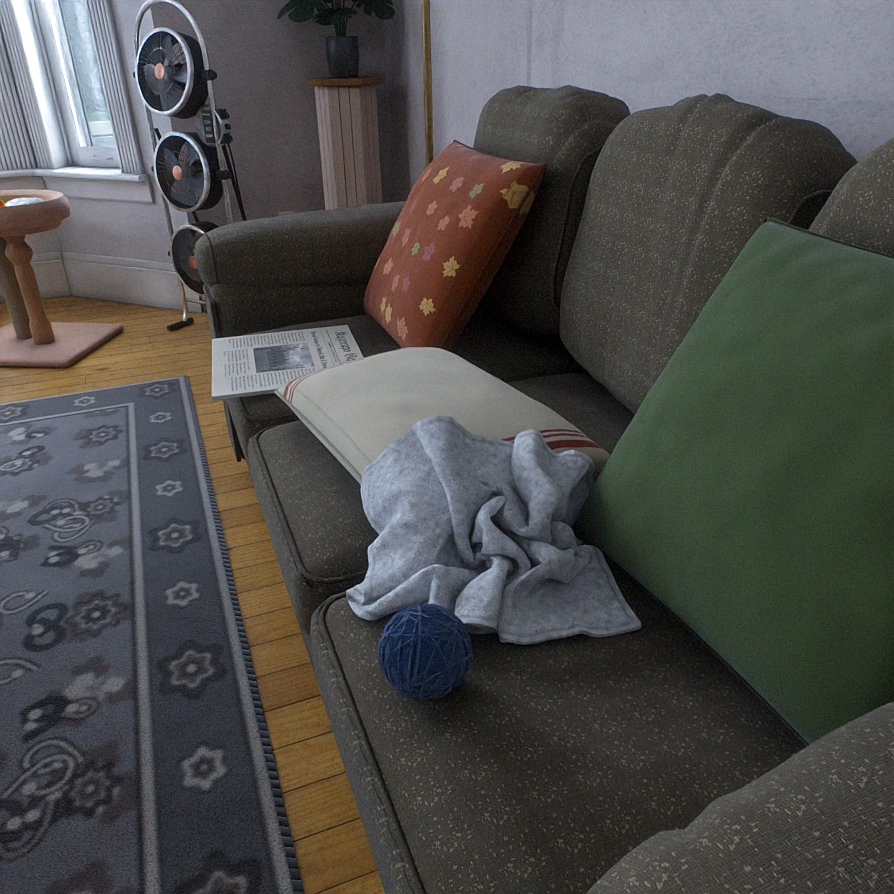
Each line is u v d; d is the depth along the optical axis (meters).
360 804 0.661
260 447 1.165
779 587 0.613
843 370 0.621
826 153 0.886
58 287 3.390
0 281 2.713
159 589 1.513
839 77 1.121
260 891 0.964
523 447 0.859
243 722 1.208
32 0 2.904
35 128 3.066
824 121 1.159
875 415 0.591
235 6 2.730
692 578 0.690
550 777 0.586
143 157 2.938
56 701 1.254
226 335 1.639
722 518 0.668
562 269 1.330
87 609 1.462
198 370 2.582
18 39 2.905
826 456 0.608
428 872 0.547
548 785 0.580
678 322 0.996
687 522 0.701
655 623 0.763
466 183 1.329
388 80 3.010
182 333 2.929
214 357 1.418
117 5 2.685
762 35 1.239
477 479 0.845
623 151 1.118
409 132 2.897
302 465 1.070
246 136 2.933
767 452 0.645
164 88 2.524
